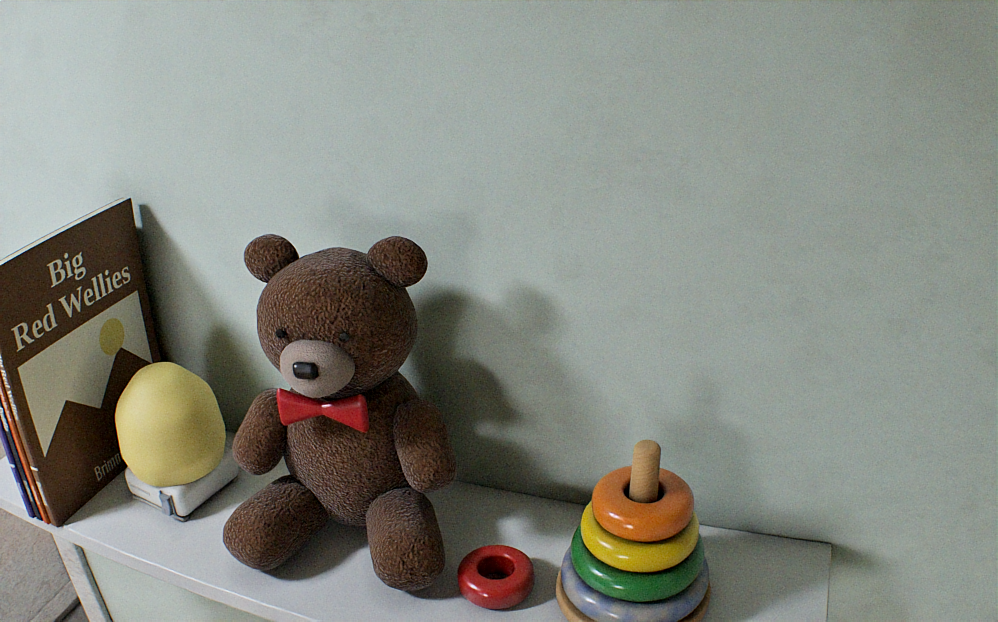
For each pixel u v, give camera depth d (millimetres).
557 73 544
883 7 448
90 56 665
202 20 613
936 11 434
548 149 570
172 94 654
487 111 573
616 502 535
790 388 587
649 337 608
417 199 622
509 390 670
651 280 588
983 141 459
